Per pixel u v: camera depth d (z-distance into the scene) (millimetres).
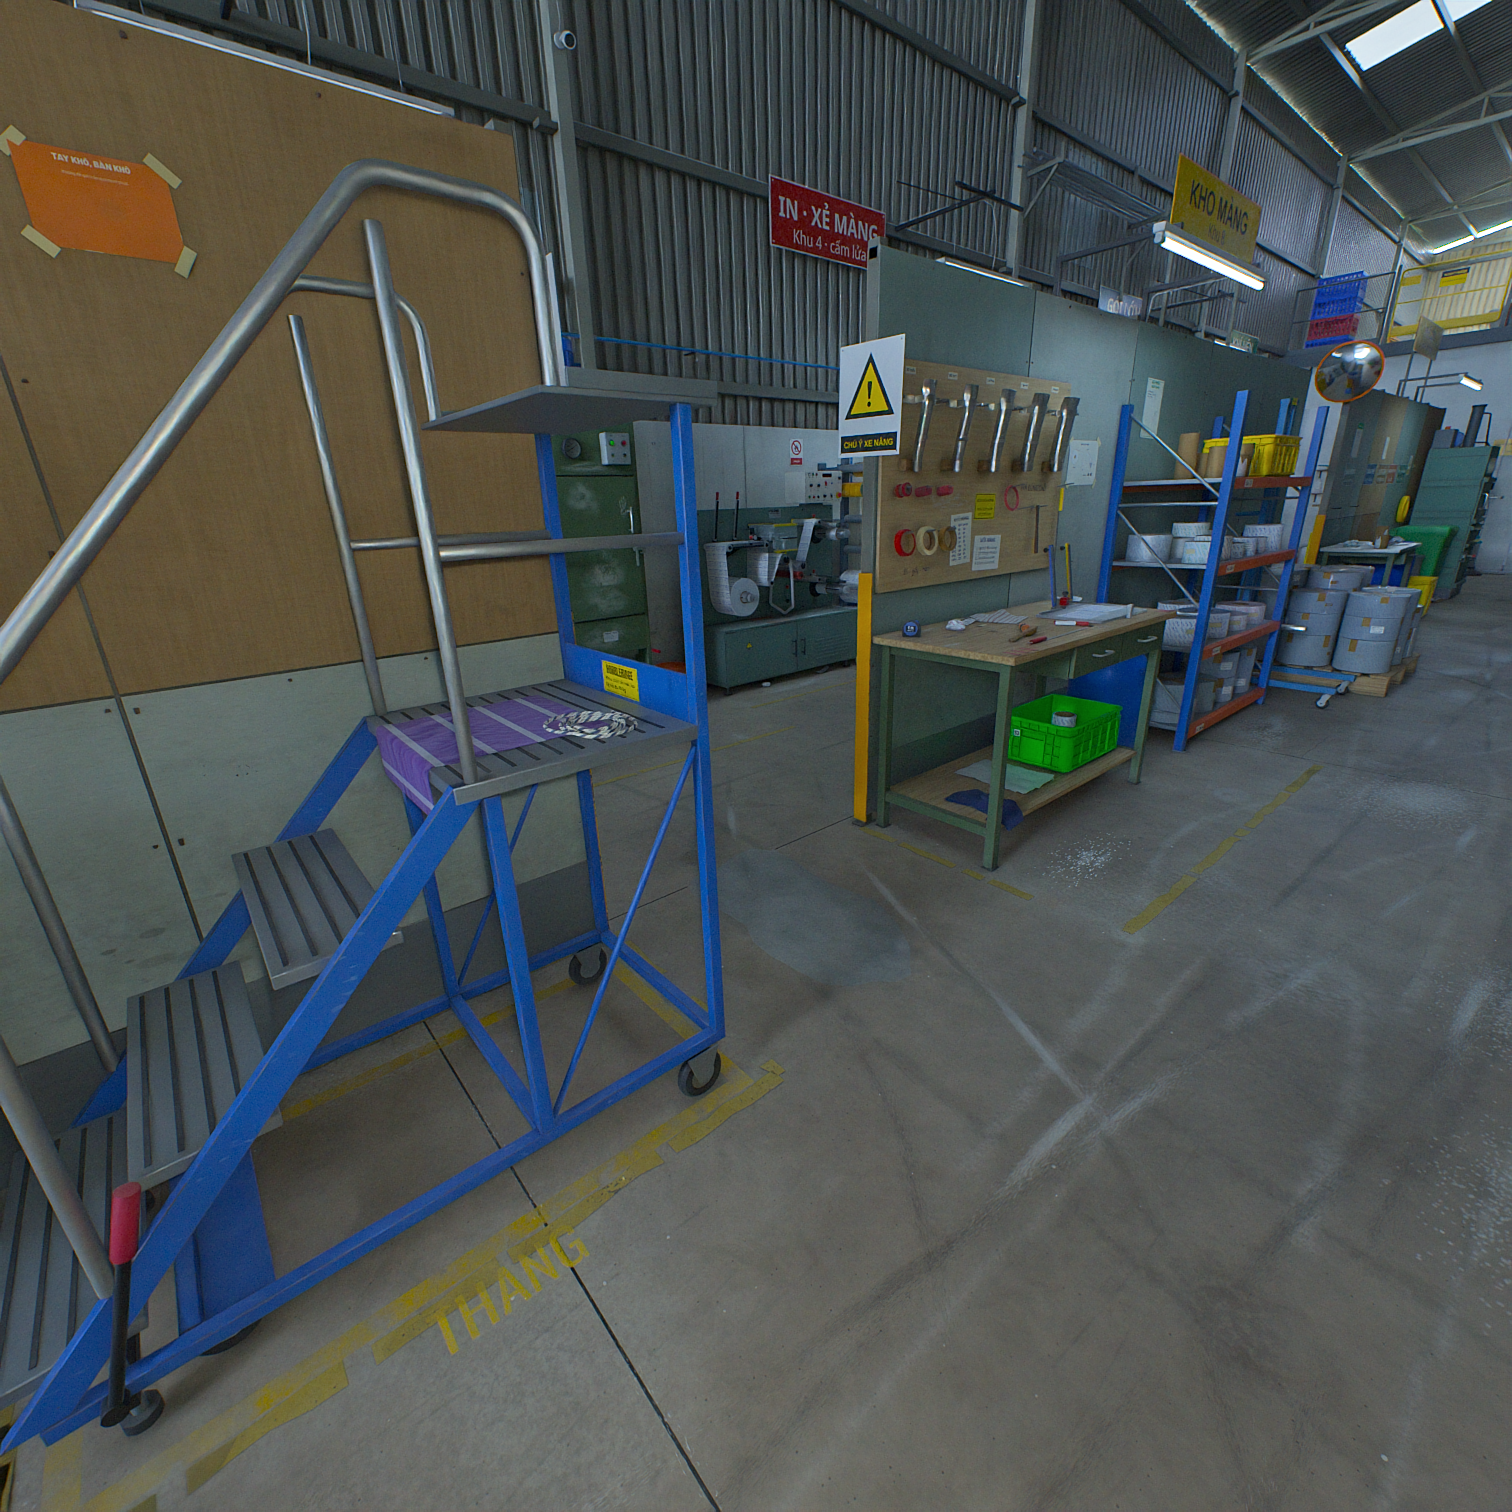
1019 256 7122
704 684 1447
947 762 3482
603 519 4243
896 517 2788
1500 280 16559
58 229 1239
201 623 1496
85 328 1288
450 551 1078
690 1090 1716
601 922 2143
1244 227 4195
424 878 1172
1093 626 2936
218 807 1594
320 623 1636
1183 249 2846
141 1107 1158
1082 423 3530
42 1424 1007
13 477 1275
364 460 1614
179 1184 1060
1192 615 3734
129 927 1543
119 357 1325
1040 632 2848
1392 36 9395
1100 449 3703
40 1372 1013
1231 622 4240
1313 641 5056
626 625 4534
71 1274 1143
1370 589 5057
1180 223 2775
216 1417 1156
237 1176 1419
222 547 1489
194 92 1305
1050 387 3248
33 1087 1503
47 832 1420
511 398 1179
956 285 2717
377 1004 1938
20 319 1236
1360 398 6452
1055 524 3562
